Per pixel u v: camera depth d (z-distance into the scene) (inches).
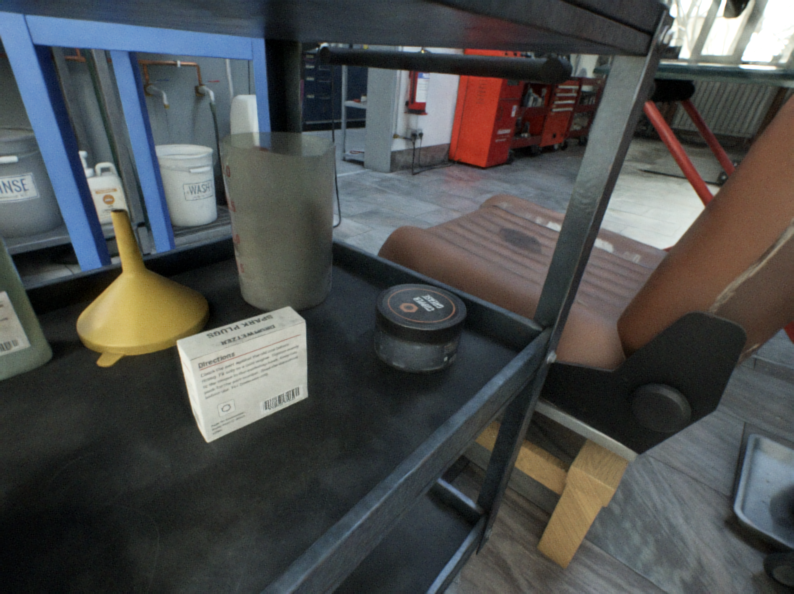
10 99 66.39
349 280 24.79
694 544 33.98
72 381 15.97
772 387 52.71
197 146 85.09
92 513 11.56
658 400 21.63
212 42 24.58
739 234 18.95
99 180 64.33
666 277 22.12
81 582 10.07
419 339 16.63
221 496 12.25
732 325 19.31
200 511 11.82
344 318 21.12
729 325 19.39
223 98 91.00
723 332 19.64
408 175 140.19
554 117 185.64
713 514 36.48
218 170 96.58
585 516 28.52
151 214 42.67
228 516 11.74
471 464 39.43
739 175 19.08
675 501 37.37
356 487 12.81
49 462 12.86
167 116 84.17
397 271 23.57
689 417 21.12
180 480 12.62
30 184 59.61
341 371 17.52
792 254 17.65
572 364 25.47
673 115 269.13
